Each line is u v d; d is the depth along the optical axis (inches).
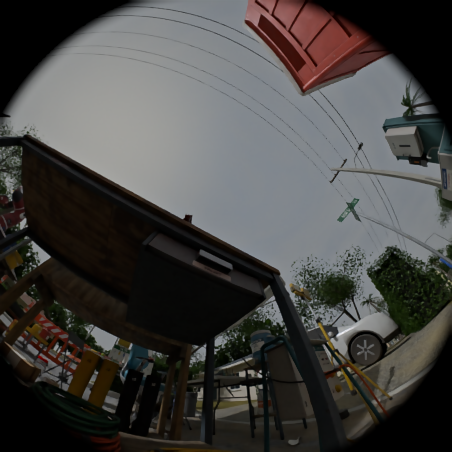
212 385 17.60
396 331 49.27
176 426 12.41
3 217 14.97
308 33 14.03
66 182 13.44
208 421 11.56
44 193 13.70
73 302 22.70
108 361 18.47
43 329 54.75
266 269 20.51
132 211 14.45
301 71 30.04
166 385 26.14
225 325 19.16
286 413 9.81
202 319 18.26
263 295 16.25
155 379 20.80
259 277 19.18
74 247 18.84
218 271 15.54
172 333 21.16
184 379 22.06
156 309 17.37
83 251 19.21
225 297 15.69
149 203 16.03
